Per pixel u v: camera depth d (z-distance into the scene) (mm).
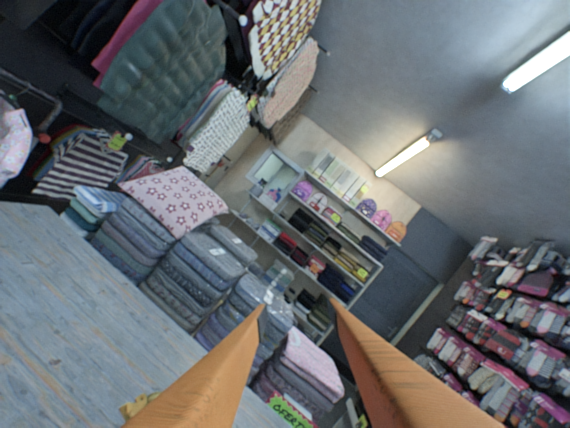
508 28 1063
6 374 344
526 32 1032
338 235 3273
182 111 1127
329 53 1914
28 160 1180
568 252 1995
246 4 1105
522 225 2123
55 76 1044
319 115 3060
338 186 3001
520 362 1681
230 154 3072
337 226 3005
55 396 364
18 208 644
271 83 1671
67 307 504
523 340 1804
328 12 1658
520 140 1473
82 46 785
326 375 976
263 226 2985
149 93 926
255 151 3380
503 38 1107
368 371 58
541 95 1192
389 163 2776
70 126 1143
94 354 460
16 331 400
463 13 1133
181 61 949
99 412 386
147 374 503
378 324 3316
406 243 3209
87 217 1034
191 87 1087
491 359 2015
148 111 976
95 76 881
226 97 1425
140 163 1607
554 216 1782
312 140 3346
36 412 333
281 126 2450
